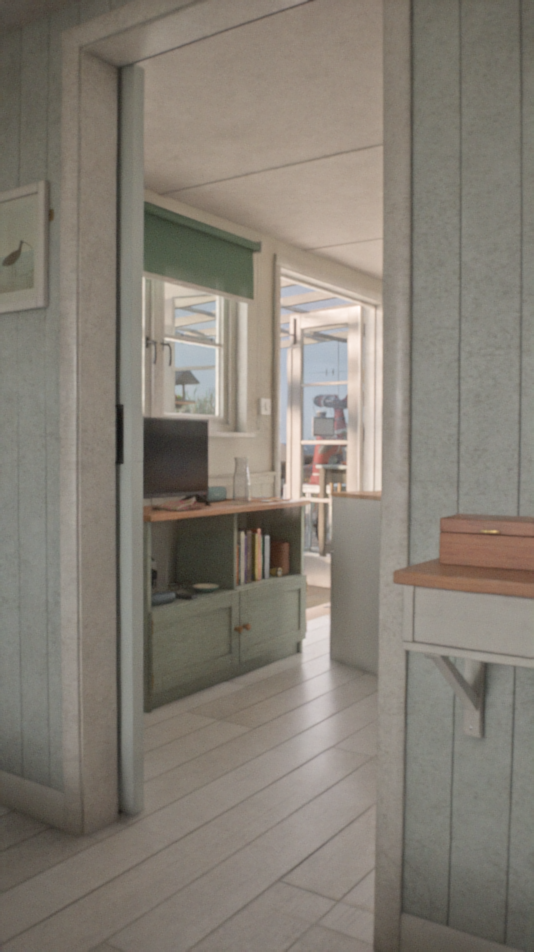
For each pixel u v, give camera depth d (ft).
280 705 10.100
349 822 6.892
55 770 6.769
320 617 15.412
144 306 11.708
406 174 4.777
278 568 12.316
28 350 6.804
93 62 6.458
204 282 12.288
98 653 6.695
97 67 6.496
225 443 12.931
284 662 12.148
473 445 4.650
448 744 4.783
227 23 5.956
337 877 5.980
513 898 4.574
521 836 4.542
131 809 6.928
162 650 9.881
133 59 6.529
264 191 11.350
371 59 7.385
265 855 6.314
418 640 4.028
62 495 6.532
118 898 5.666
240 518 13.019
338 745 8.727
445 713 4.789
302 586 12.538
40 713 6.851
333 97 8.227
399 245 4.816
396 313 4.842
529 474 4.473
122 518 6.881
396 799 4.923
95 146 6.511
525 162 4.429
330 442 18.455
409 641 4.070
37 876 5.942
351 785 7.670
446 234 4.705
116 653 6.969
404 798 4.945
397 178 4.810
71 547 6.498
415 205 4.807
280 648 12.301
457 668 4.739
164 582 11.745
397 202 4.815
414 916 4.922
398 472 4.863
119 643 6.944
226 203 11.924
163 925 5.339
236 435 13.006
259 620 11.623
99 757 6.726
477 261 4.604
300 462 19.117
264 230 13.419
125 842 6.504
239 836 6.632
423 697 4.867
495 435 4.576
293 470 19.241
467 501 4.680
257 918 5.436
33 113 6.708
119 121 6.787
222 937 5.212
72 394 6.452
